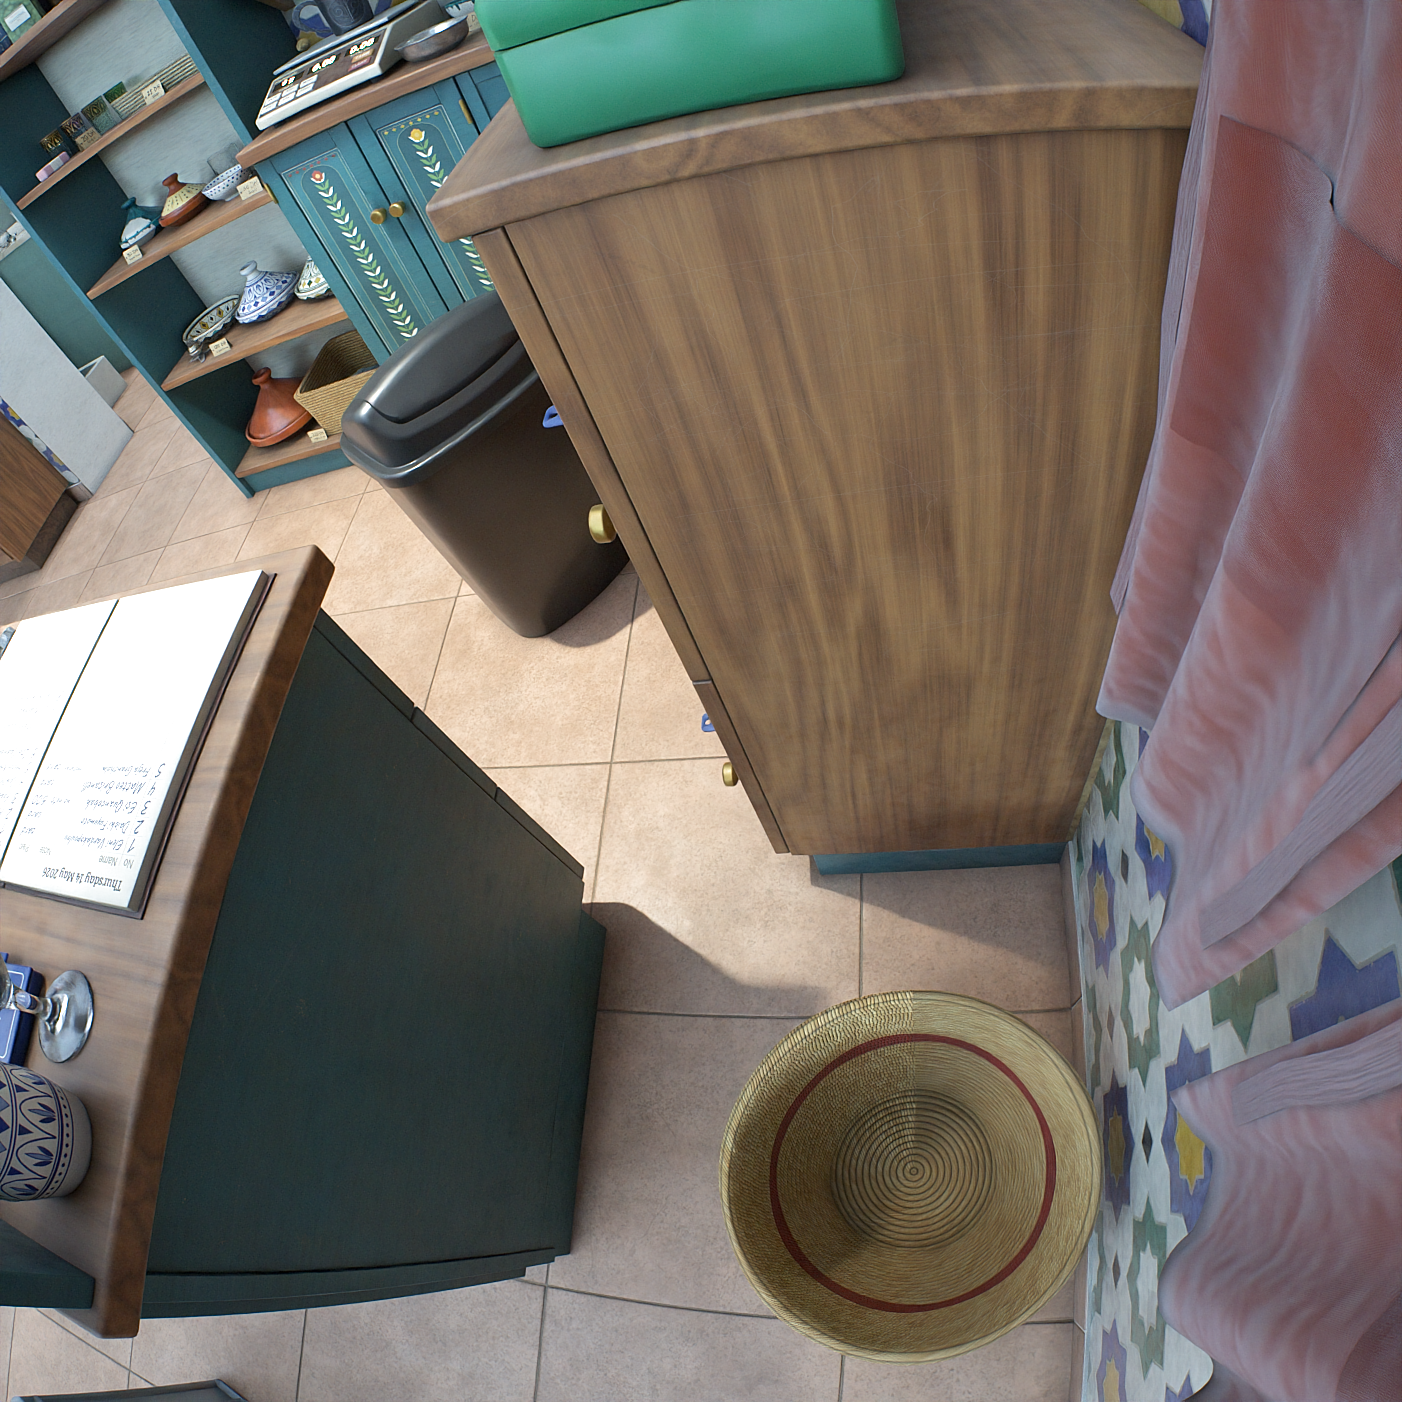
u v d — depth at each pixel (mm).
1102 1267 680
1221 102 192
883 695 734
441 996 768
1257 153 191
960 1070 887
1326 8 131
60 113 1326
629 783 1321
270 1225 495
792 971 1095
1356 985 273
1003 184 329
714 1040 1073
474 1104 798
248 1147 494
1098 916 833
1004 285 378
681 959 1147
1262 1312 196
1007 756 814
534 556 1377
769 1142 809
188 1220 425
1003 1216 805
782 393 460
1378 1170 178
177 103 1390
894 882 1122
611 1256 947
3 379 2173
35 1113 351
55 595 2316
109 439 2686
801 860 1176
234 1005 509
